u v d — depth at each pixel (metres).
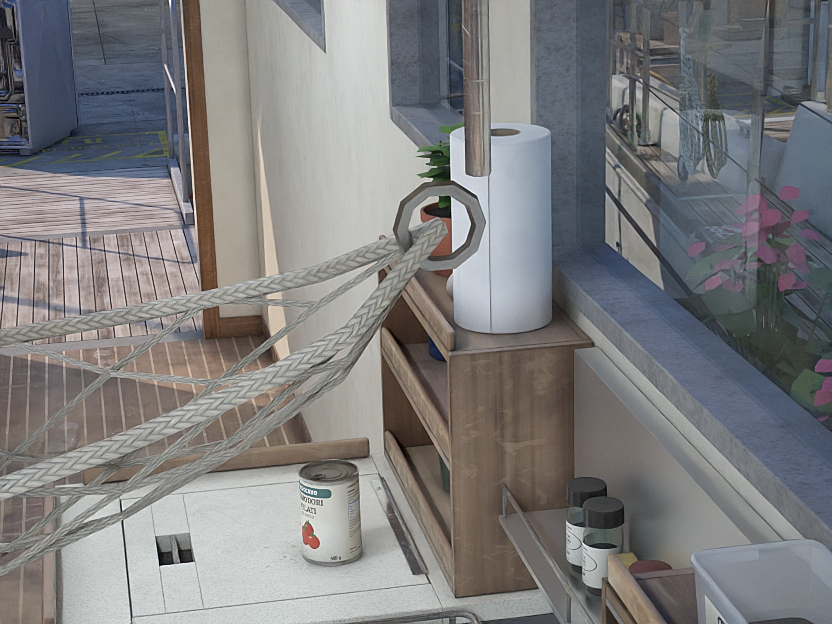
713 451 1.645
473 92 0.514
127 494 2.388
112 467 0.548
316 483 2.126
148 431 0.467
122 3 14.639
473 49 0.510
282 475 2.437
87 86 10.821
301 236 4.689
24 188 8.203
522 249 2.014
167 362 5.728
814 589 1.348
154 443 5.042
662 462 1.701
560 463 2.039
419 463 2.431
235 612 2.045
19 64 8.773
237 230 5.870
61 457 0.460
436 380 2.300
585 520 1.794
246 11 5.636
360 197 3.626
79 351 5.863
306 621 2.019
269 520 2.293
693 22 5.645
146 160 8.716
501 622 2.064
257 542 2.229
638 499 1.789
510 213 1.999
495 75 2.372
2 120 8.868
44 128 8.986
